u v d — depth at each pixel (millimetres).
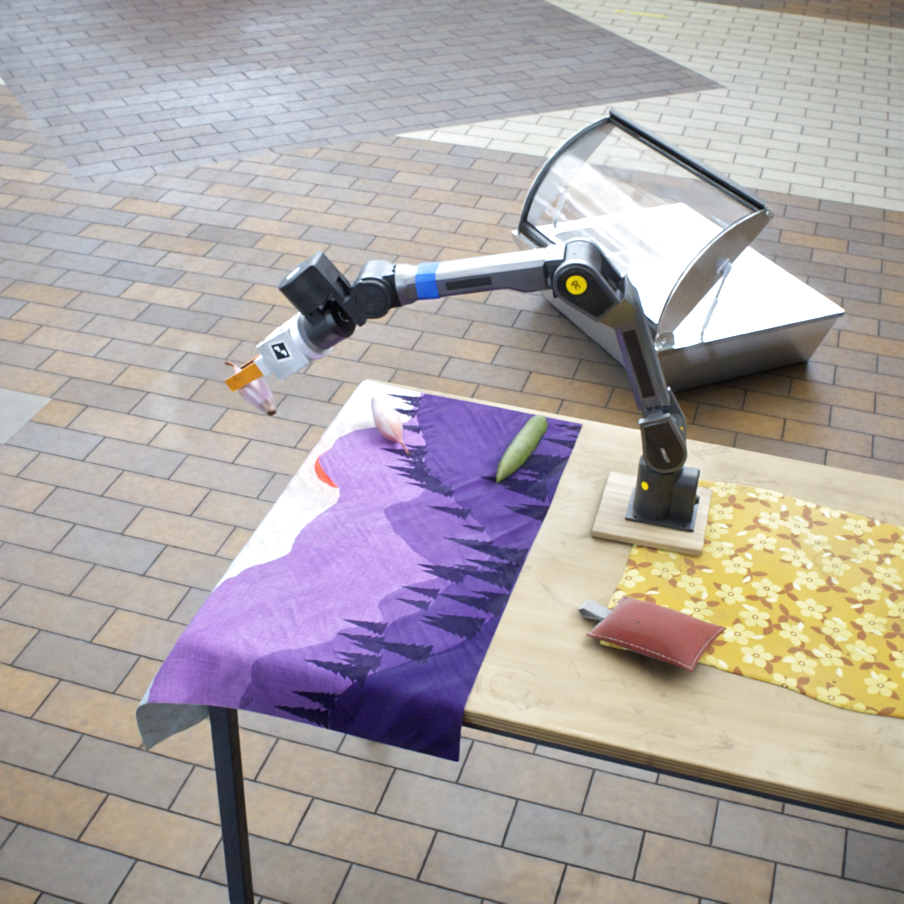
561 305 4097
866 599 1761
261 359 1849
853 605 1749
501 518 1887
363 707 1600
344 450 2018
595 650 1661
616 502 1908
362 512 1887
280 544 1818
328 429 2065
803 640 1687
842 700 1596
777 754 1520
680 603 1742
